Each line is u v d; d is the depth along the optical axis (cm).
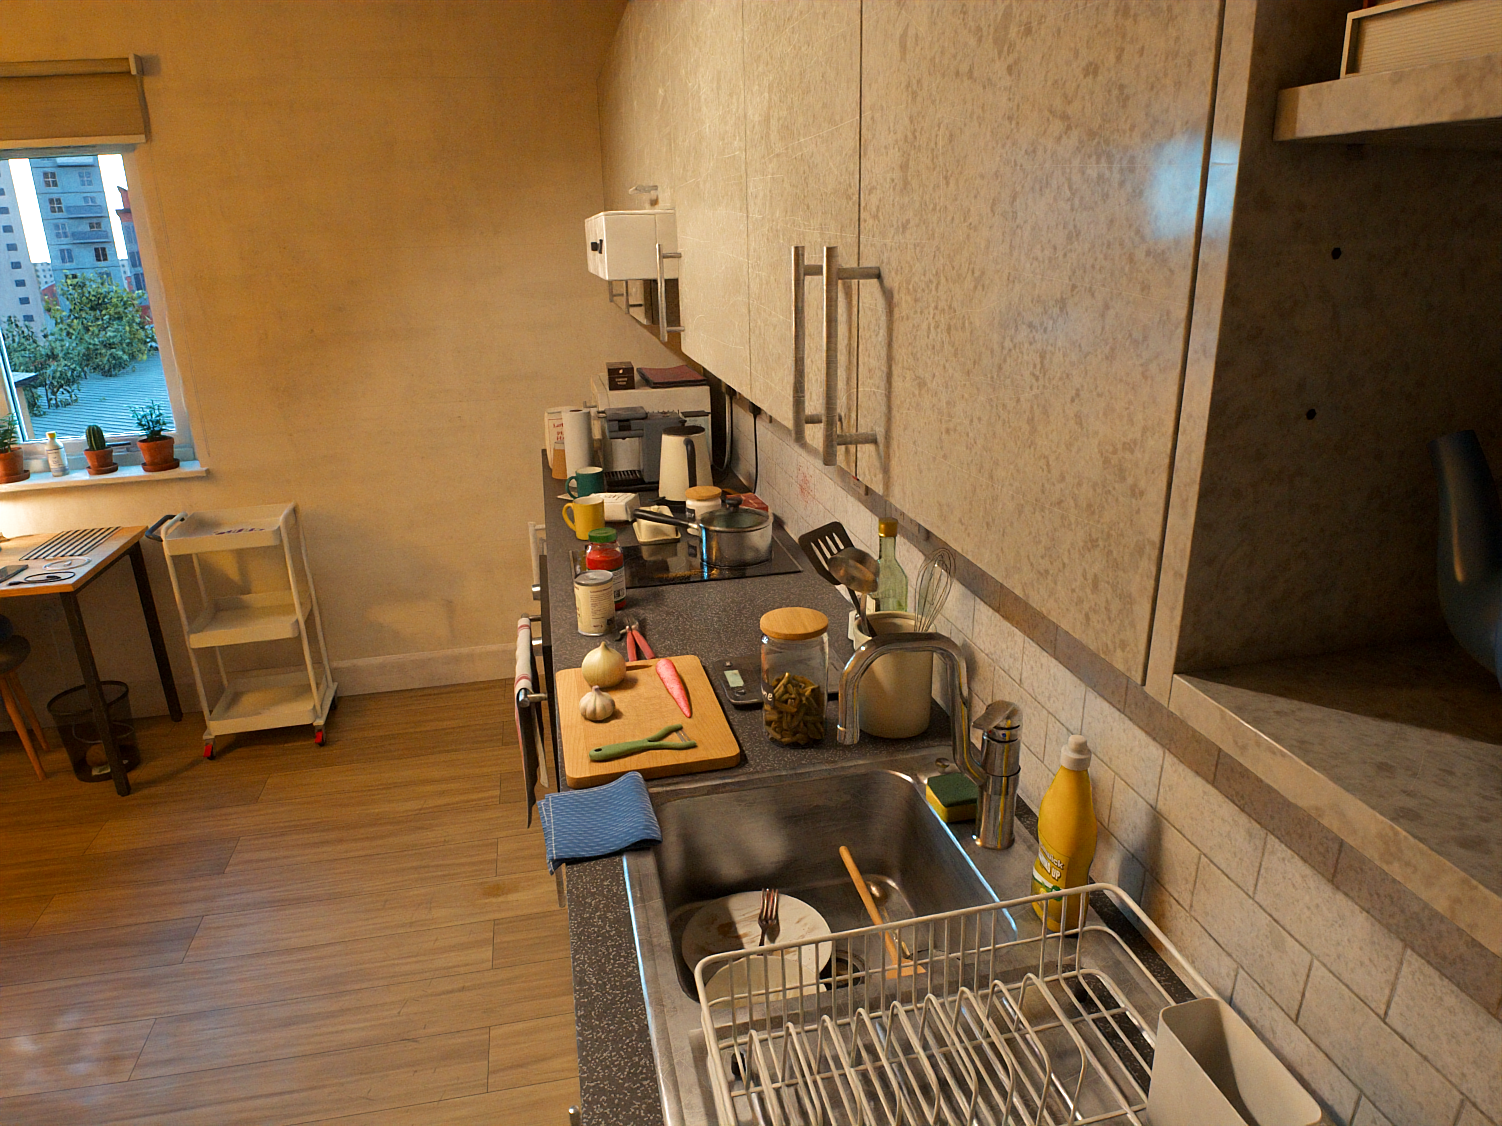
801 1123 80.6
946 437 62.3
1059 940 100.2
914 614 146.4
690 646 176.1
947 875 119.9
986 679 134.9
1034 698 121.2
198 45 281.7
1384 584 42.1
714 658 170.9
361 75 294.4
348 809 285.4
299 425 324.9
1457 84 26.4
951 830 119.6
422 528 346.0
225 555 333.5
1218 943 88.7
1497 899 26.4
